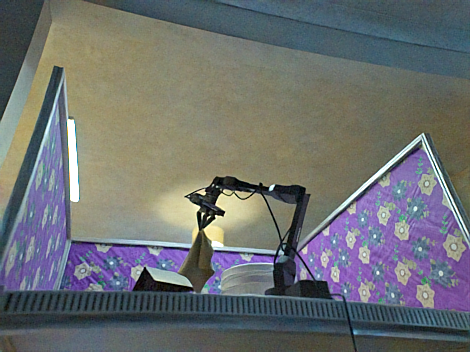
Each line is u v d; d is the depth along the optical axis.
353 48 2.247
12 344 0.997
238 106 2.914
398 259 1.577
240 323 0.923
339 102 2.930
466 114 3.121
